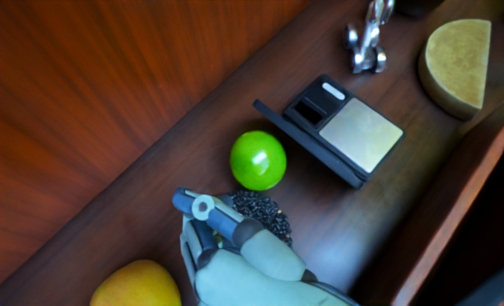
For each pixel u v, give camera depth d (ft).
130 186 1.121
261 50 1.358
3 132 0.701
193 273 0.595
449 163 1.047
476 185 0.720
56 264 1.018
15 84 0.658
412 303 0.912
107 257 1.024
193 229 0.618
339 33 1.388
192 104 1.220
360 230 1.040
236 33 1.159
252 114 1.229
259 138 0.972
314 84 1.227
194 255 0.584
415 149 1.153
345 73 1.299
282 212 1.071
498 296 0.346
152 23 0.839
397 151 1.152
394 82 1.276
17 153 0.760
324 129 1.137
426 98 1.241
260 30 1.273
